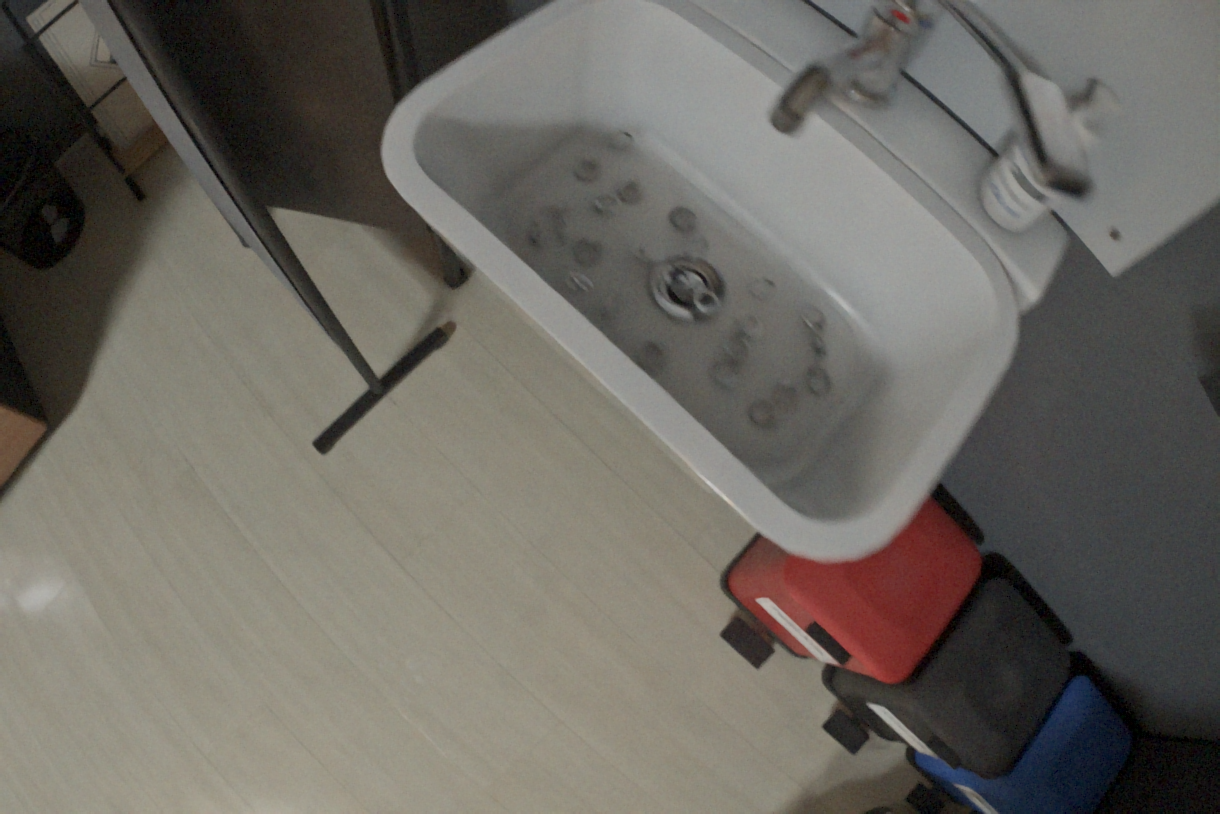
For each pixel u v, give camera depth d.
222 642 1.122
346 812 1.046
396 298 1.327
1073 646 0.875
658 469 1.258
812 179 0.517
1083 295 0.501
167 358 1.270
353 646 1.140
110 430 1.220
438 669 1.138
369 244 1.358
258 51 0.723
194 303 1.306
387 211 1.081
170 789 1.022
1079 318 0.522
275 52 0.729
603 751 1.109
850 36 0.505
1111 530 0.651
